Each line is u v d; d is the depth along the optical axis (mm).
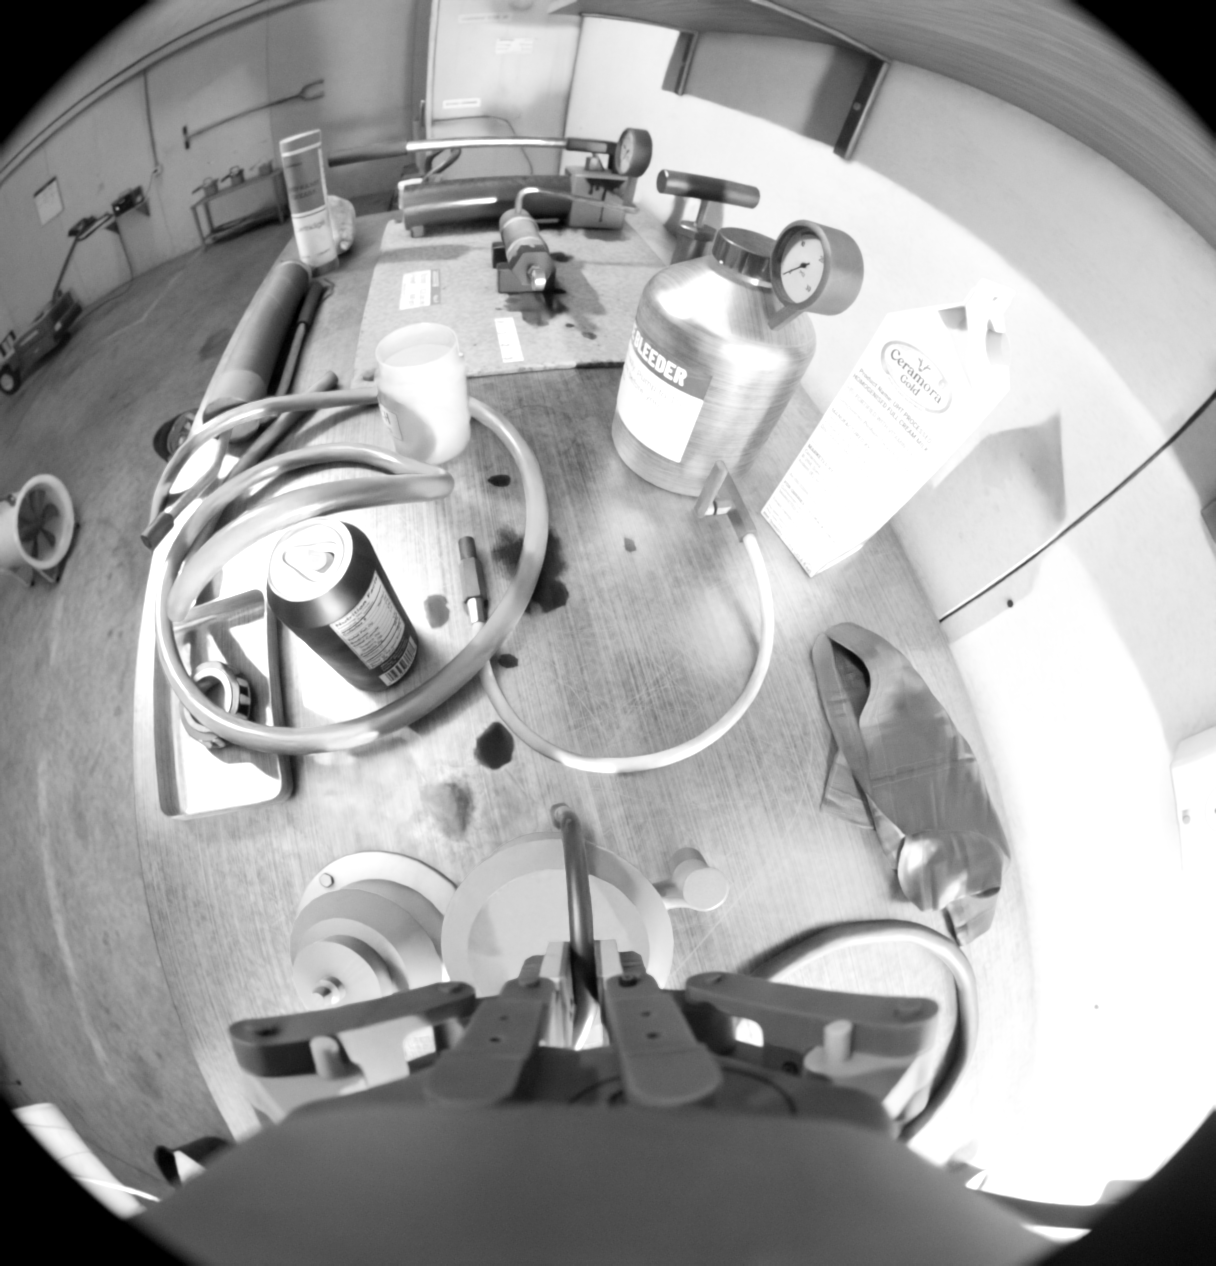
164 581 250
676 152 561
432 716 287
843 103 249
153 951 692
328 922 171
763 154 396
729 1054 76
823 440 303
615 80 627
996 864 233
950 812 304
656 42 434
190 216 1954
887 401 243
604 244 587
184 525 273
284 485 340
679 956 246
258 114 1449
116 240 1593
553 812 233
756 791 298
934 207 242
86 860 722
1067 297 174
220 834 225
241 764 247
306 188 357
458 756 280
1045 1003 221
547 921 147
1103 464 198
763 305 249
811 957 239
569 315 476
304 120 1743
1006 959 254
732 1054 76
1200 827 106
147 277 2081
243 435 345
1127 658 202
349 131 2045
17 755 734
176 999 159
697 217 281
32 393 1405
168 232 1941
